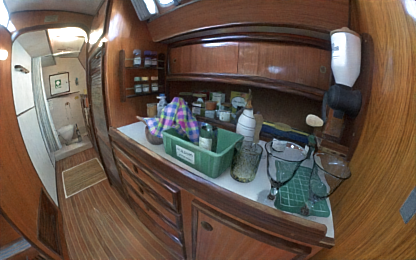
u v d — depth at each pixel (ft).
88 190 3.945
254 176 1.149
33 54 1.903
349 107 0.658
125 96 2.038
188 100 3.752
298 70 1.474
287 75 1.597
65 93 5.456
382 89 0.316
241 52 1.874
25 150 1.520
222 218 0.989
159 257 2.411
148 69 2.436
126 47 1.876
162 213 1.737
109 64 1.751
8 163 0.748
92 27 2.063
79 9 1.613
